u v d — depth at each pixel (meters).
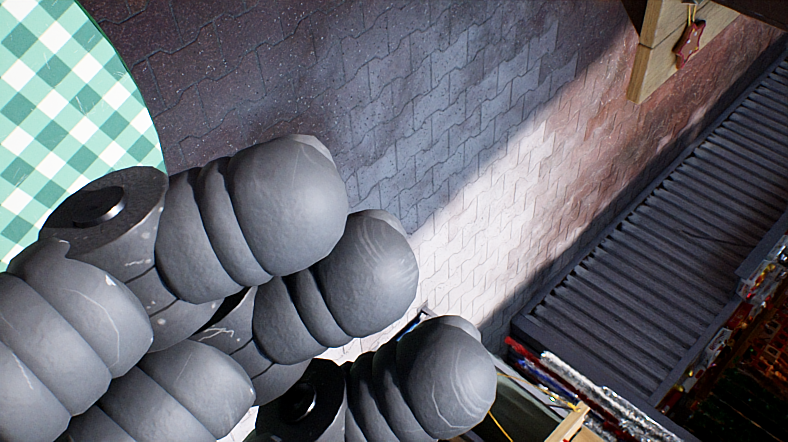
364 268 0.073
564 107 3.791
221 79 2.076
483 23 2.875
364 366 0.082
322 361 0.085
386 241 0.075
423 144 3.003
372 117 2.665
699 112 5.518
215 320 0.073
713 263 5.039
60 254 0.062
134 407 0.071
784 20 1.294
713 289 4.907
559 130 3.891
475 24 2.839
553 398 3.543
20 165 0.552
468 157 3.331
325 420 0.079
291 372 0.080
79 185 0.599
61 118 0.557
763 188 5.443
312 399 0.081
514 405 3.751
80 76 0.551
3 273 0.063
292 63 2.241
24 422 0.058
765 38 5.808
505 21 2.980
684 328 4.751
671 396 4.754
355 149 2.688
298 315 0.075
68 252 0.062
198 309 0.068
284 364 0.079
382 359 0.081
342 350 3.394
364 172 2.805
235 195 0.063
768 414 4.488
